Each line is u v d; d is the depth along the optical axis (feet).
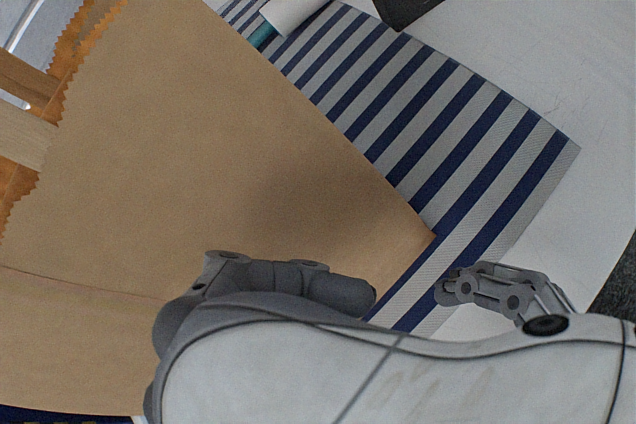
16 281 0.332
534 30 1.011
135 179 0.394
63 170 0.326
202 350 0.208
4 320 0.348
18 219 0.307
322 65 1.354
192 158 0.428
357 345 0.188
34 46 1.421
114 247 0.419
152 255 0.468
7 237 0.303
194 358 0.208
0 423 1.887
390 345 0.187
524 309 0.506
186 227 0.482
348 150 0.583
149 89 0.345
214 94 0.395
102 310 0.457
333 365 0.180
